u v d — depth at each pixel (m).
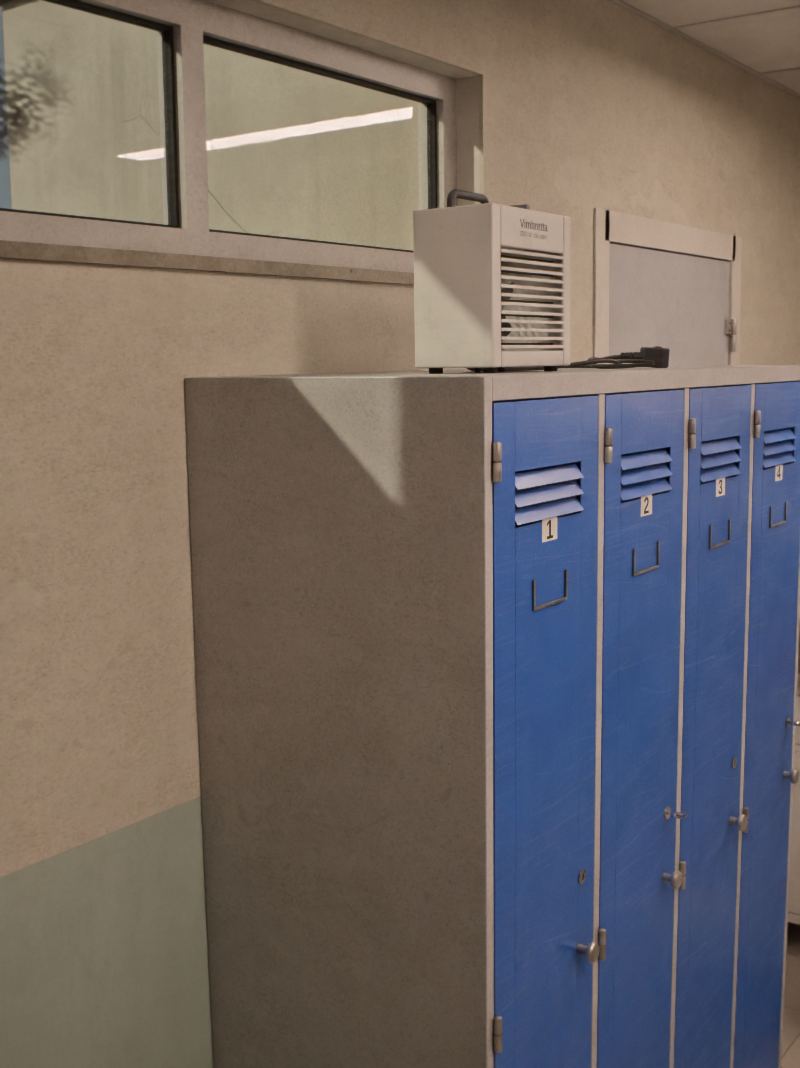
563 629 1.632
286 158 2.898
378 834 1.611
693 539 1.975
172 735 1.752
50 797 1.580
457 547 1.479
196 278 1.724
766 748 2.351
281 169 2.911
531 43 2.411
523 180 2.424
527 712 1.569
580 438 1.632
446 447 1.470
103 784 1.652
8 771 1.524
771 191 3.564
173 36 1.752
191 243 1.792
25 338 1.497
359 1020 1.675
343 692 1.616
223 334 1.776
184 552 1.745
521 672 1.549
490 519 1.460
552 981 1.685
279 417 1.621
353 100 2.763
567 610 1.638
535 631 1.570
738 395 2.092
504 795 1.537
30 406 1.511
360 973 1.662
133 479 1.657
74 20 3.269
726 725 2.163
